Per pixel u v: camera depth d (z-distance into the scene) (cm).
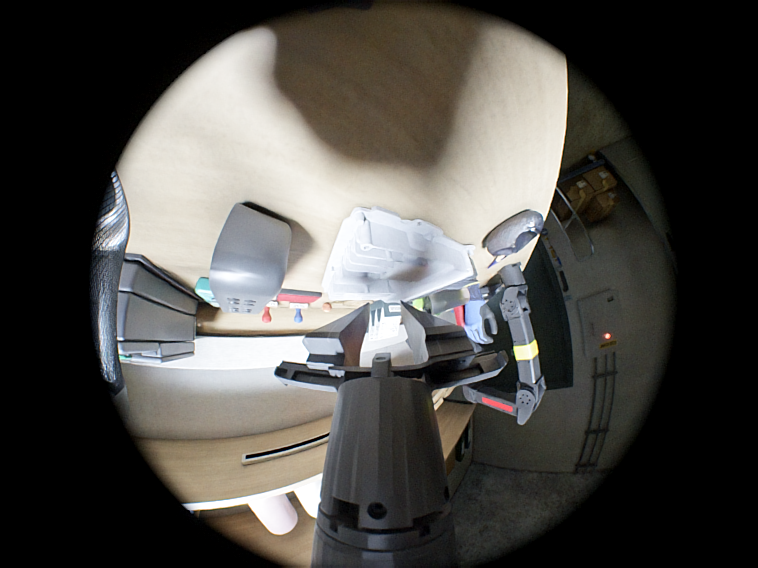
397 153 6.1
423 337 8.0
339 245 13.5
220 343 21.7
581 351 53.0
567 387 54.3
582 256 59.0
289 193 7.3
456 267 15.9
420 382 5.9
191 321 14.6
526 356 22.9
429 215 11.9
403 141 5.4
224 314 25.8
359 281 20.9
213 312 23.4
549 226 84.1
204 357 17.3
